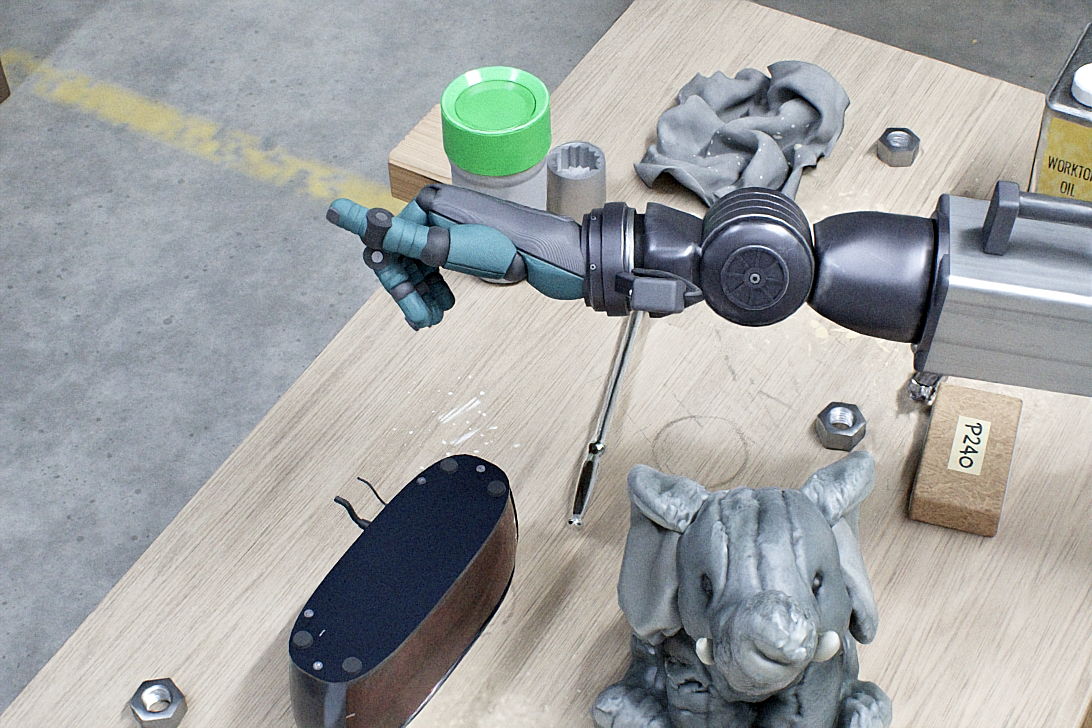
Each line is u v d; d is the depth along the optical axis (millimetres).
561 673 1210
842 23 2847
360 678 1107
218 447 2300
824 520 1040
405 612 1136
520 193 1386
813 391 1372
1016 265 1050
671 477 1079
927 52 2792
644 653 1148
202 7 2931
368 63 2816
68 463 2289
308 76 2800
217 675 1218
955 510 1263
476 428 1358
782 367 1389
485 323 1431
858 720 1113
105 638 1241
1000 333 1059
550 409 1368
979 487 1270
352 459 1341
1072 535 1272
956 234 1064
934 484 1273
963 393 1329
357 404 1378
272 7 2924
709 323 1423
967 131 1568
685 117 1536
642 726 1115
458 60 2814
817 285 1065
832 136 1520
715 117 1545
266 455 1347
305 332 2431
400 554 1167
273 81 2794
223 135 2711
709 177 1500
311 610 1139
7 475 2279
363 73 2800
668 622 1069
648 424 1355
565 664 1215
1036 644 1212
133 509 2236
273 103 2758
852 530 1116
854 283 1060
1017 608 1232
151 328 2445
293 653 1118
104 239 2567
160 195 2626
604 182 1490
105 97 2783
